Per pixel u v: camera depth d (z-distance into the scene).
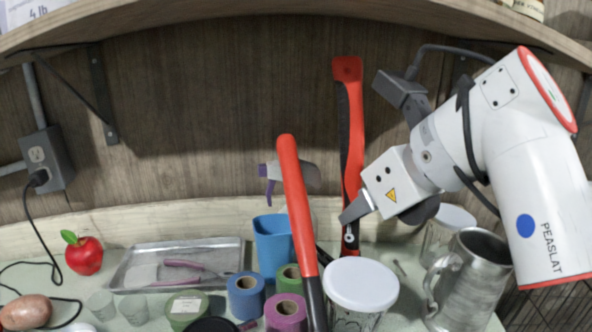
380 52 0.357
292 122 0.446
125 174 0.499
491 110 0.173
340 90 0.311
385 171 0.307
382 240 0.585
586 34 0.240
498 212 0.239
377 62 0.369
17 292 0.500
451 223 0.440
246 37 0.347
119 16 0.202
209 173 0.509
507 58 0.147
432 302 0.392
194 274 0.521
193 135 0.457
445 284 0.389
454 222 0.445
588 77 0.295
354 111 0.322
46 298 0.430
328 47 0.357
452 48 0.194
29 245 0.568
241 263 0.509
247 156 0.488
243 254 0.527
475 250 0.397
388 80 0.249
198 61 0.370
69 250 0.482
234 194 0.540
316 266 0.343
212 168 0.502
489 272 0.328
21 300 0.404
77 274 0.539
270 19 0.327
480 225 0.571
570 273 0.154
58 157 0.426
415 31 0.325
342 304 0.323
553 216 0.157
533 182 0.162
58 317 0.458
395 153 0.284
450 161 0.231
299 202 0.351
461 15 0.180
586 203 0.144
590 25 0.224
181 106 0.420
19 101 0.364
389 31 0.331
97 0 0.156
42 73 0.340
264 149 0.480
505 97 0.158
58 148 0.421
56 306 0.477
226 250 0.569
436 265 0.342
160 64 0.367
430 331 0.427
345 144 0.356
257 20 0.328
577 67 0.192
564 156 0.146
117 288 0.499
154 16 0.243
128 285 0.498
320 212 0.545
